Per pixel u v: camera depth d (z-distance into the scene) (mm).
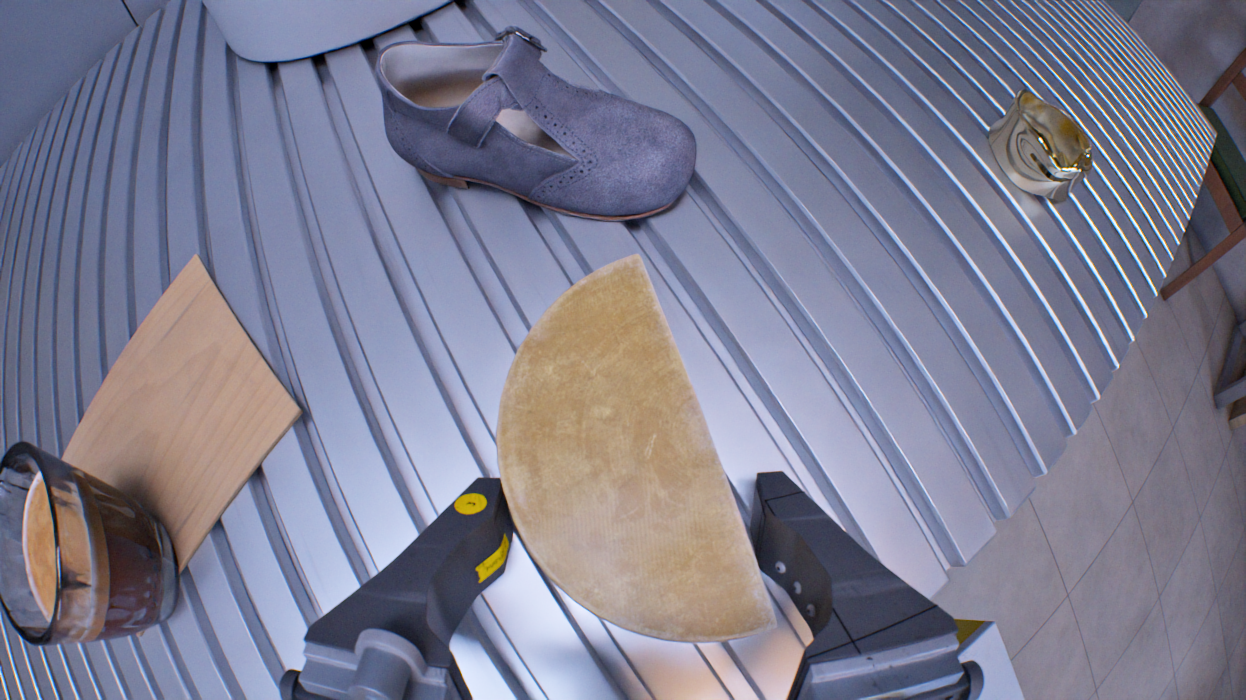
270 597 182
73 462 189
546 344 194
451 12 300
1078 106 301
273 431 203
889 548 195
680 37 289
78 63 436
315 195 249
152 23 347
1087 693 697
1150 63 373
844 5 312
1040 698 715
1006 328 236
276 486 199
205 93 287
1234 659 610
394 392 215
